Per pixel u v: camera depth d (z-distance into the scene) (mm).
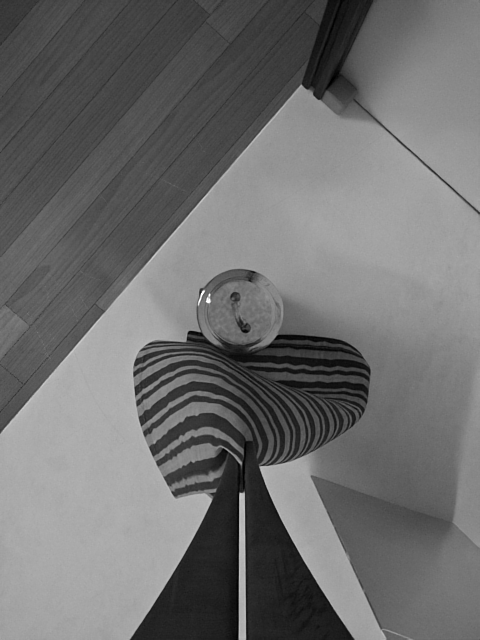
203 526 142
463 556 316
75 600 377
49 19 1100
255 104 1115
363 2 248
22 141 1110
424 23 253
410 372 374
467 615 238
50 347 1130
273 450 210
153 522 375
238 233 367
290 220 367
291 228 368
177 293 368
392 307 371
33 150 1111
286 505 376
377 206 368
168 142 1116
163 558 376
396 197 368
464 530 379
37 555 375
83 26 1102
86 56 1105
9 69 1103
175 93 1111
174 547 376
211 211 366
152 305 368
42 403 370
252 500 151
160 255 367
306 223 368
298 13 1109
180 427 228
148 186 1119
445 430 376
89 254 1123
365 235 369
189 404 218
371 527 309
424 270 371
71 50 1104
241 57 1110
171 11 1104
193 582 124
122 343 369
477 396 375
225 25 1107
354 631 381
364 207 368
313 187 367
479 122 286
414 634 202
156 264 367
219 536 138
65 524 374
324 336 371
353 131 366
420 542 315
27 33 1101
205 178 1120
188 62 1109
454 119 300
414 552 294
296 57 1112
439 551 311
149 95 1111
